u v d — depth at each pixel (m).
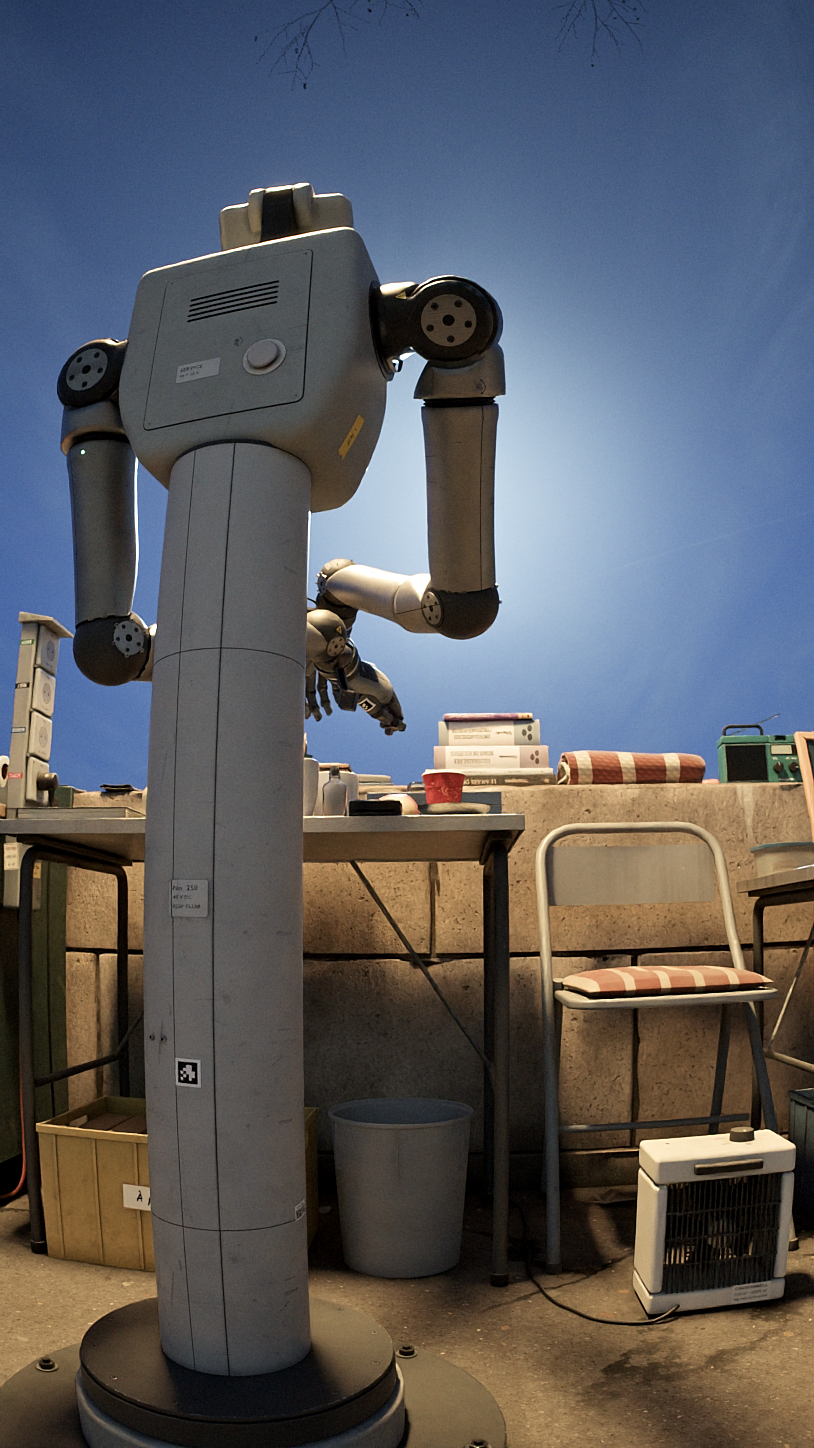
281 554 0.839
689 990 1.416
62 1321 1.041
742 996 1.378
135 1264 1.284
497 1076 1.316
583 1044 1.873
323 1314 0.861
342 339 0.836
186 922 0.765
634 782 2.004
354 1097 1.882
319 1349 0.769
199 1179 0.729
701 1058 1.852
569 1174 1.819
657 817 1.938
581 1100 1.855
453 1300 1.208
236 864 0.775
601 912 1.914
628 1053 1.864
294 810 0.828
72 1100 1.910
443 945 1.923
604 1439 0.765
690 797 1.940
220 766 0.784
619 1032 1.872
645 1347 0.993
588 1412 0.832
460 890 1.938
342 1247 1.460
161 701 0.815
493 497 1.031
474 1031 1.890
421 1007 1.904
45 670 1.727
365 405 0.907
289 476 0.856
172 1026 0.757
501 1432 0.733
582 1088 1.859
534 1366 0.967
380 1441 0.679
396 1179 1.313
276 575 0.832
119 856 1.845
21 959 1.378
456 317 0.890
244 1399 0.653
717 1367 0.904
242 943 0.767
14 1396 0.733
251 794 0.790
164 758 0.800
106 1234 1.294
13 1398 0.728
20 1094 1.598
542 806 1.956
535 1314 1.140
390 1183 1.322
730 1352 0.941
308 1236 1.452
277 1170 0.754
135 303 0.913
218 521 0.820
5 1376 0.846
